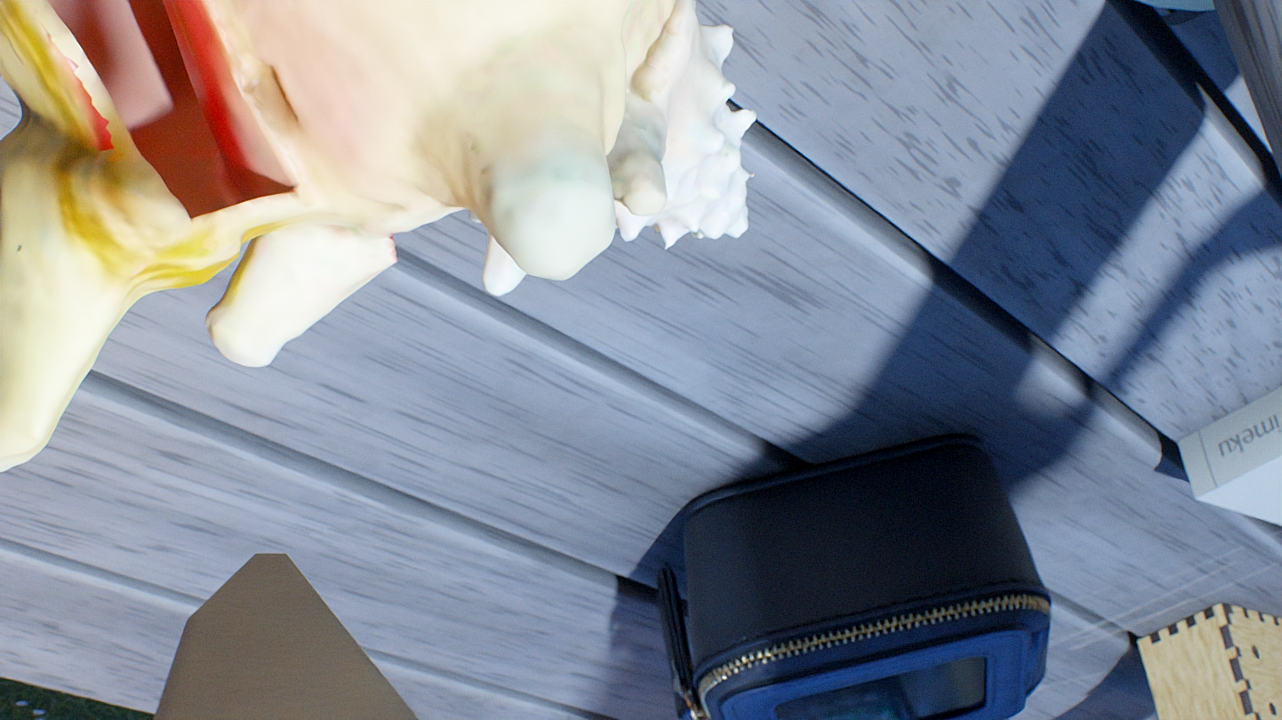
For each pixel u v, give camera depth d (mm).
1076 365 581
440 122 225
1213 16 418
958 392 559
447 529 579
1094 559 700
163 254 225
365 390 498
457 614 635
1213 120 459
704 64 267
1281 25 350
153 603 588
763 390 536
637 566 630
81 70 220
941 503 571
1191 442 615
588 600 644
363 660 80
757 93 415
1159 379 575
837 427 565
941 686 595
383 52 225
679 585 650
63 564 558
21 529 529
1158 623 779
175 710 72
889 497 574
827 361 528
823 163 443
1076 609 758
